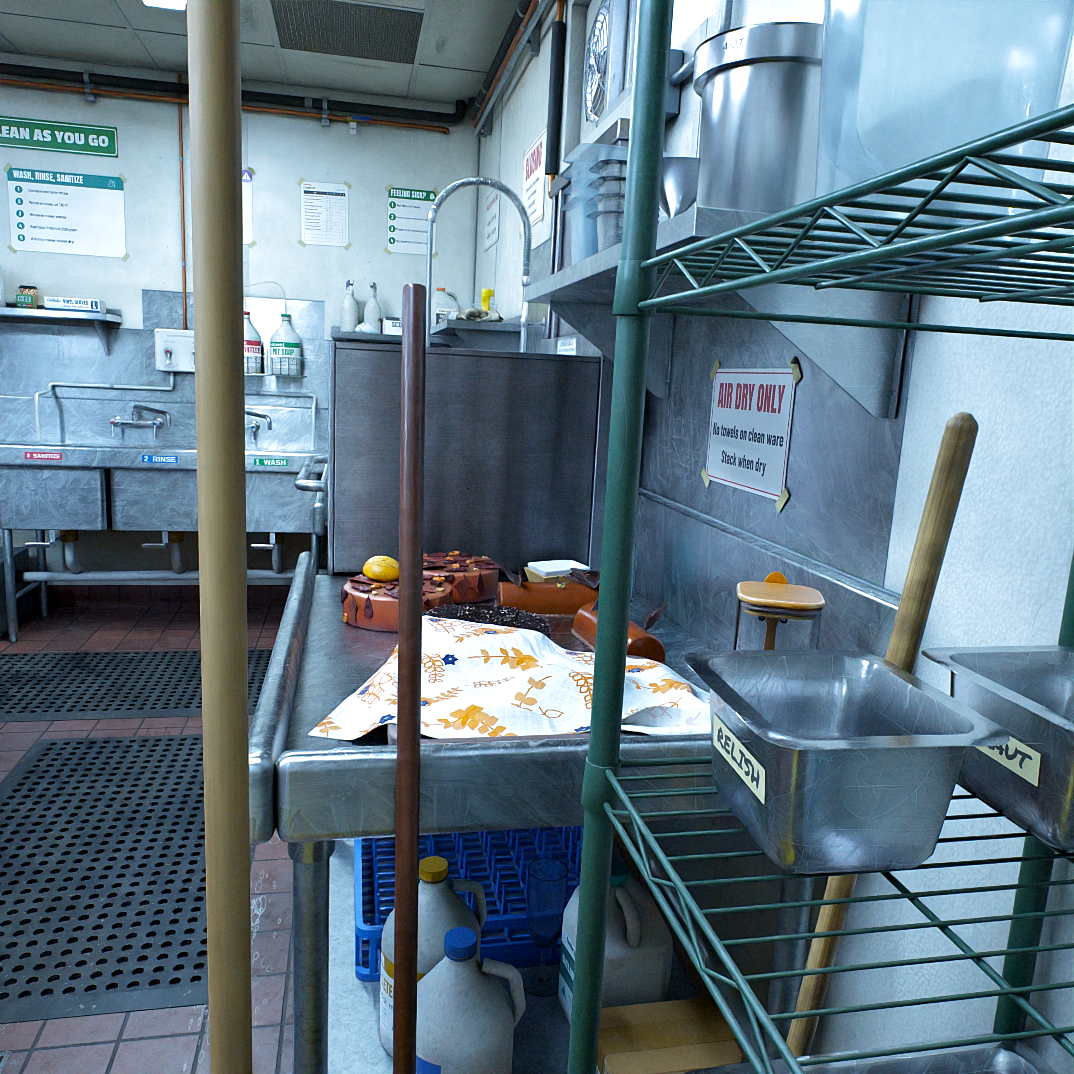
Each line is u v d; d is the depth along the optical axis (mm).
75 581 4561
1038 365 830
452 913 1306
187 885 2178
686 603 1604
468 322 3260
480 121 4069
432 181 4539
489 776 920
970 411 920
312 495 4085
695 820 1635
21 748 2912
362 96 4394
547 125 2760
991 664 684
